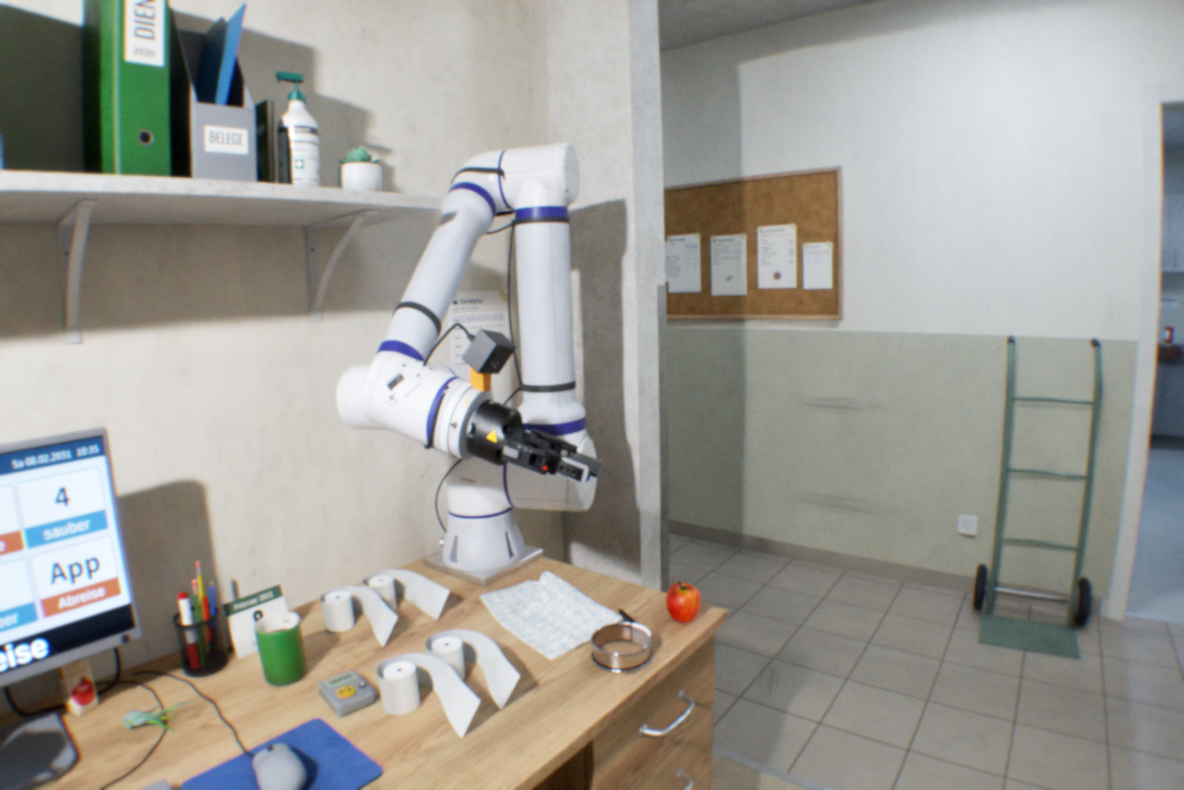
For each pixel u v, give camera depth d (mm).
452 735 895
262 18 1141
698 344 3598
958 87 2574
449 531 1489
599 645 1139
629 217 1701
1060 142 2352
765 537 3490
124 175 764
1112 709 1855
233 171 891
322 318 1321
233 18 912
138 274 1015
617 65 1656
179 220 1027
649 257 1761
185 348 1095
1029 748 1751
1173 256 4851
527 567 1506
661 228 1800
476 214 1282
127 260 997
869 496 3098
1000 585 2730
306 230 1270
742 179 3272
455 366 989
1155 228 2164
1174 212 4794
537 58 1771
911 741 1876
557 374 1370
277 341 1243
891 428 2990
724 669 2391
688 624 1210
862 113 2861
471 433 837
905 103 2731
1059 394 2497
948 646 2400
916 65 2670
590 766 969
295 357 1278
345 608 1199
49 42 851
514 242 1759
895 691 2150
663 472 1891
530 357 1369
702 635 1182
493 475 1416
